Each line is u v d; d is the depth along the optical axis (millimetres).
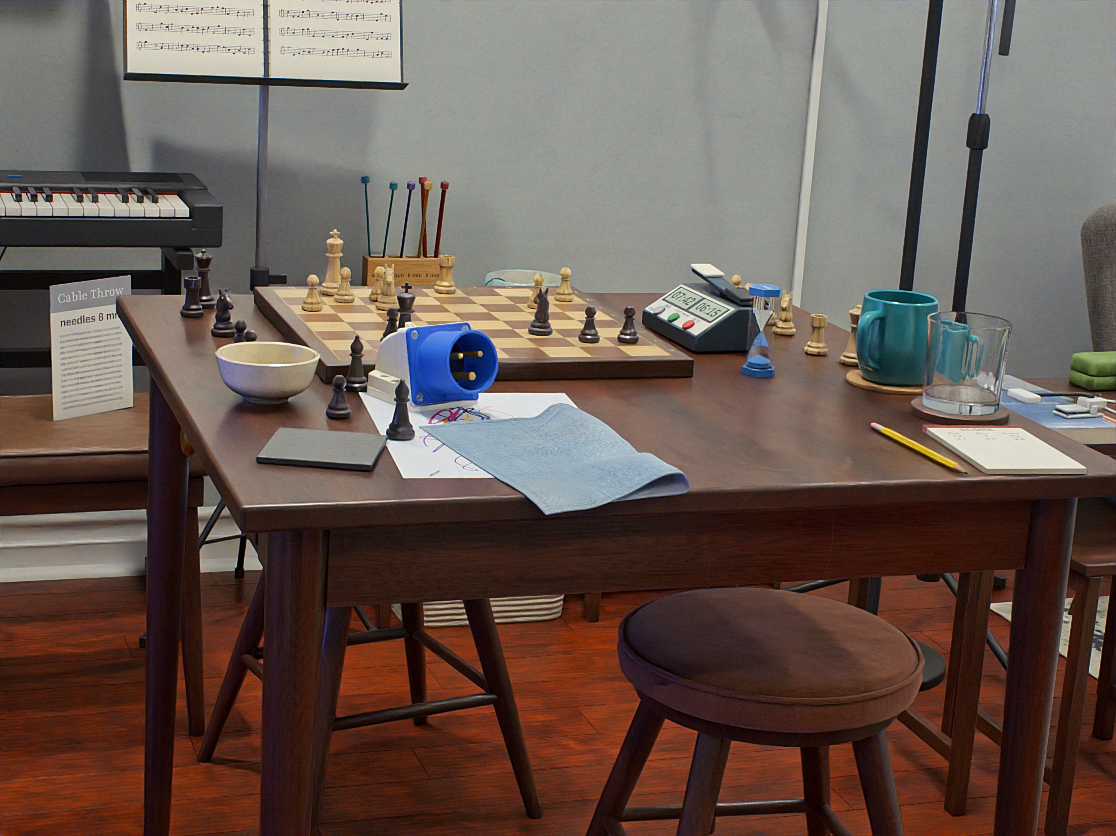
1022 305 4148
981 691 3358
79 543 3624
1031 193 4086
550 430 1868
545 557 1768
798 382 2160
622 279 3849
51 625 3392
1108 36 4049
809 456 1869
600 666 3362
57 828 2679
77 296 2914
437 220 3701
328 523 1642
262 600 2814
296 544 1674
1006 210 4078
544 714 3151
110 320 2966
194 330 2227
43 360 3300
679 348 2289
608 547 1785
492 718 3123
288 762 1723
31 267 3490
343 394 1898
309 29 3257
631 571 1799
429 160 3667
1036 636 1942
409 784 2876
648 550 1799
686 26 3758
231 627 3434
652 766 2986
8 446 2797
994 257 4097
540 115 3712
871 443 1929
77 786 2804
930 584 3882
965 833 2831
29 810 2724
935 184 4011
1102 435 2788
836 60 3873
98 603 3507
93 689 3139
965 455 1889
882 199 3982
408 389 1832
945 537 1896
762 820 2832
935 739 2926
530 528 1756
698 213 3864
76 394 2946
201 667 2973
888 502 1807
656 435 1909
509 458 1788
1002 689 3372
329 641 2628
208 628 3422
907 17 3897
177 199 3265
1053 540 1917
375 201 3655
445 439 1842
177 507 2401
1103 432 2787
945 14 3921
